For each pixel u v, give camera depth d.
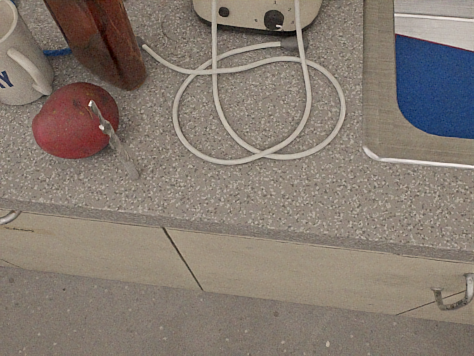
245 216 0.434
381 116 0.477
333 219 0.431
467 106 0.680
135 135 0.477
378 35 0.525
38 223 0.692
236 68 0.499
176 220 0.445
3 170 0.463
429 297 0.843
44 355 1.234
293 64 0.512
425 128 0.665
